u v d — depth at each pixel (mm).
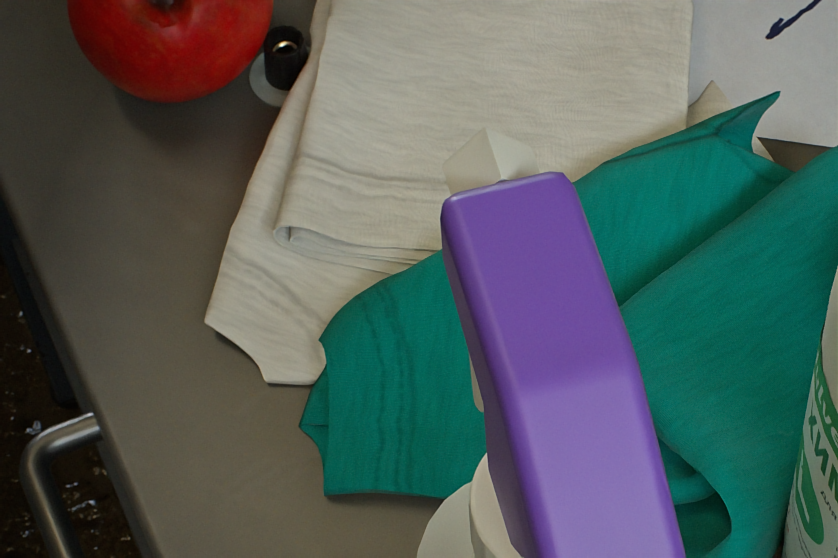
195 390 669
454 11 729
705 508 646
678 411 633
